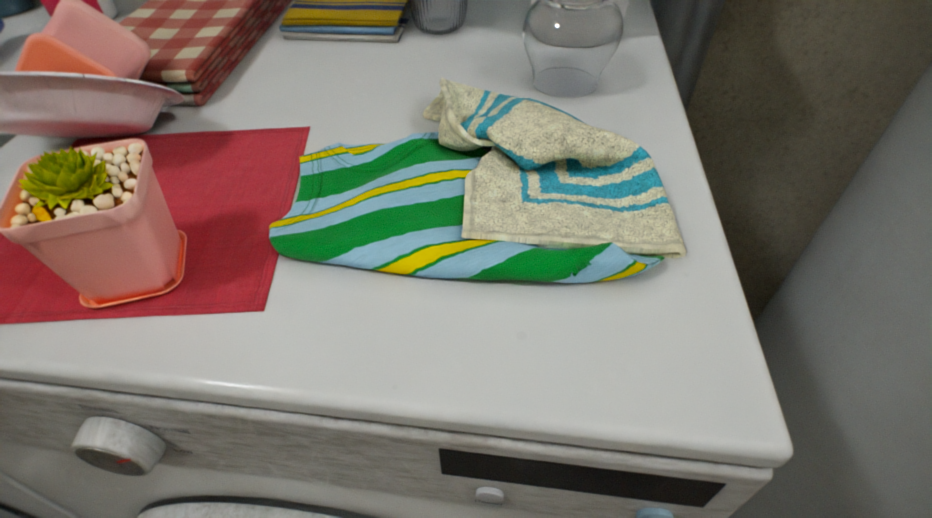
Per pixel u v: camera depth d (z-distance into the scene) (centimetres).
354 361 32.6
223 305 36.0
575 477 32.9
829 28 81.1
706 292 35.3
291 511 47.2
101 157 34.7
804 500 87.3
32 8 77.6
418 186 41.7
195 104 54.9
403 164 44.7
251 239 40.5
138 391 33.4
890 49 82.0
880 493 74.8
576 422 29.3
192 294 36.8
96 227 30.9
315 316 35.2
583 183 42.4
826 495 82.9
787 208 106.8
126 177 33.4
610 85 55.0
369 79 58.1
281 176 46.0
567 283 36.3
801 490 87.0
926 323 60.3
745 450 28.1
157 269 35.2
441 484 37.4
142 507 57.6
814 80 87.2
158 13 63.9
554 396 30.4
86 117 42.0
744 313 34.0
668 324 33.6
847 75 85.9
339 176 44.9
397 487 39.2
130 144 35.0
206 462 41.3
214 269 38.4
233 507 48.4
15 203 32.1
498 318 34.5
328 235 38.2
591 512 37.3
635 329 33.4
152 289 36.4
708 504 33.2
